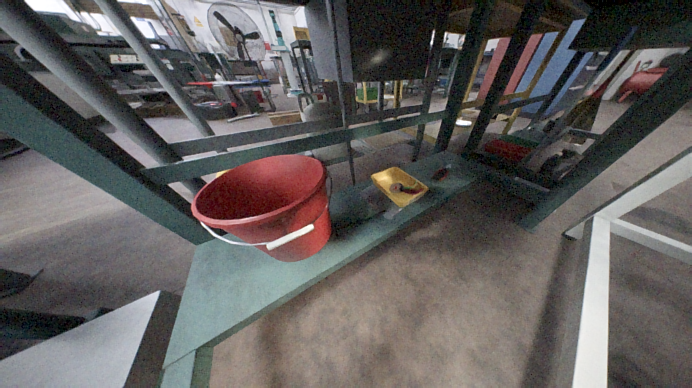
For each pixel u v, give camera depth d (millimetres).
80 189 853
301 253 341
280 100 3236
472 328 391
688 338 375
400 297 444
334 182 895
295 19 6229
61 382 262
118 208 735
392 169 632
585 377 242
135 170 282
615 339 374
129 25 478
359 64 553
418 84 3932
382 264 519
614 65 2740
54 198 794
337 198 542
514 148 822
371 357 352
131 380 269
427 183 611
